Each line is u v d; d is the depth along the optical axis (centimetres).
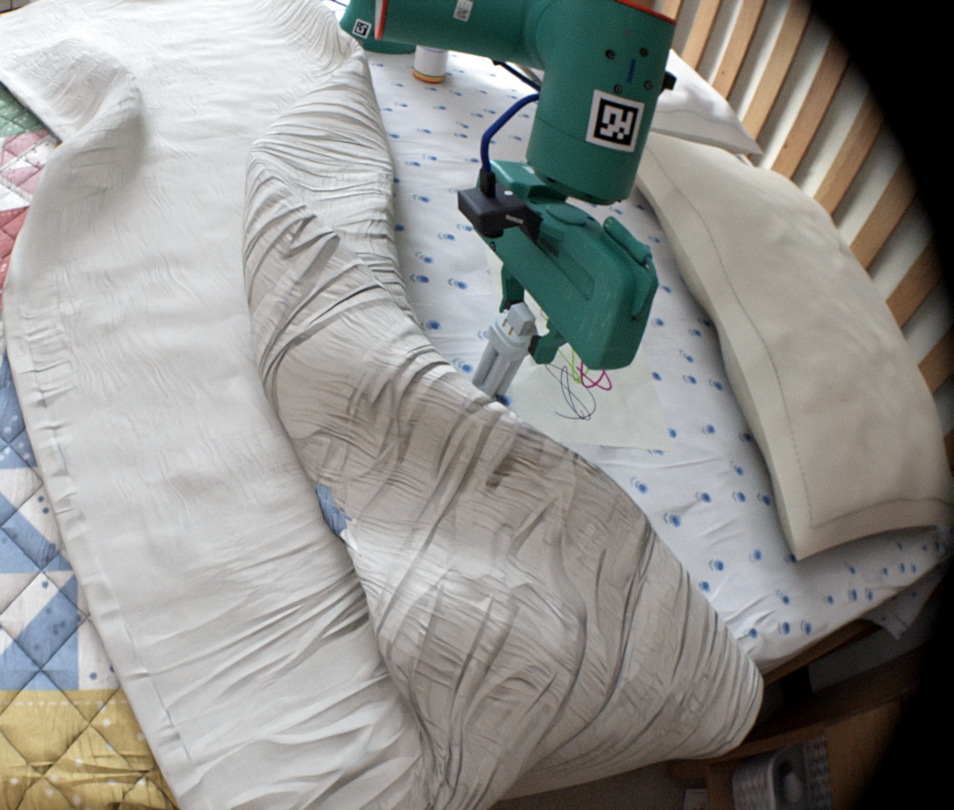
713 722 35.7
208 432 48.9
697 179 57.4
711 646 36.6
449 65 88.3
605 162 32.3
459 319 57.8
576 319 37.8
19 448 49.1
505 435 39.0
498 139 75.9
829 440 39.1
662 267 64.0
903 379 40.9
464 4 34.6
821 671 79.9
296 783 34.8
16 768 35.6
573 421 52.0
